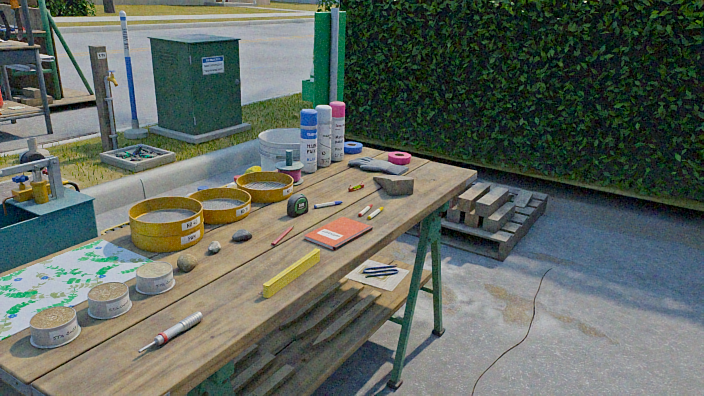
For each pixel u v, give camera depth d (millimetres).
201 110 4906
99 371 1061
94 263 1445
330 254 1551
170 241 1512
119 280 1370
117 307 1224
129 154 4301
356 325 2113
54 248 1845
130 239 1590
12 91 6637
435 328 2586
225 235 1639
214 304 1290
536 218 3889
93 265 1435
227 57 5029
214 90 4984
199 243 1583
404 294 2341
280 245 1592
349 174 2214
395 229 1741
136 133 4946
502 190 3584
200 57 4762
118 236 1605
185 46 4658
